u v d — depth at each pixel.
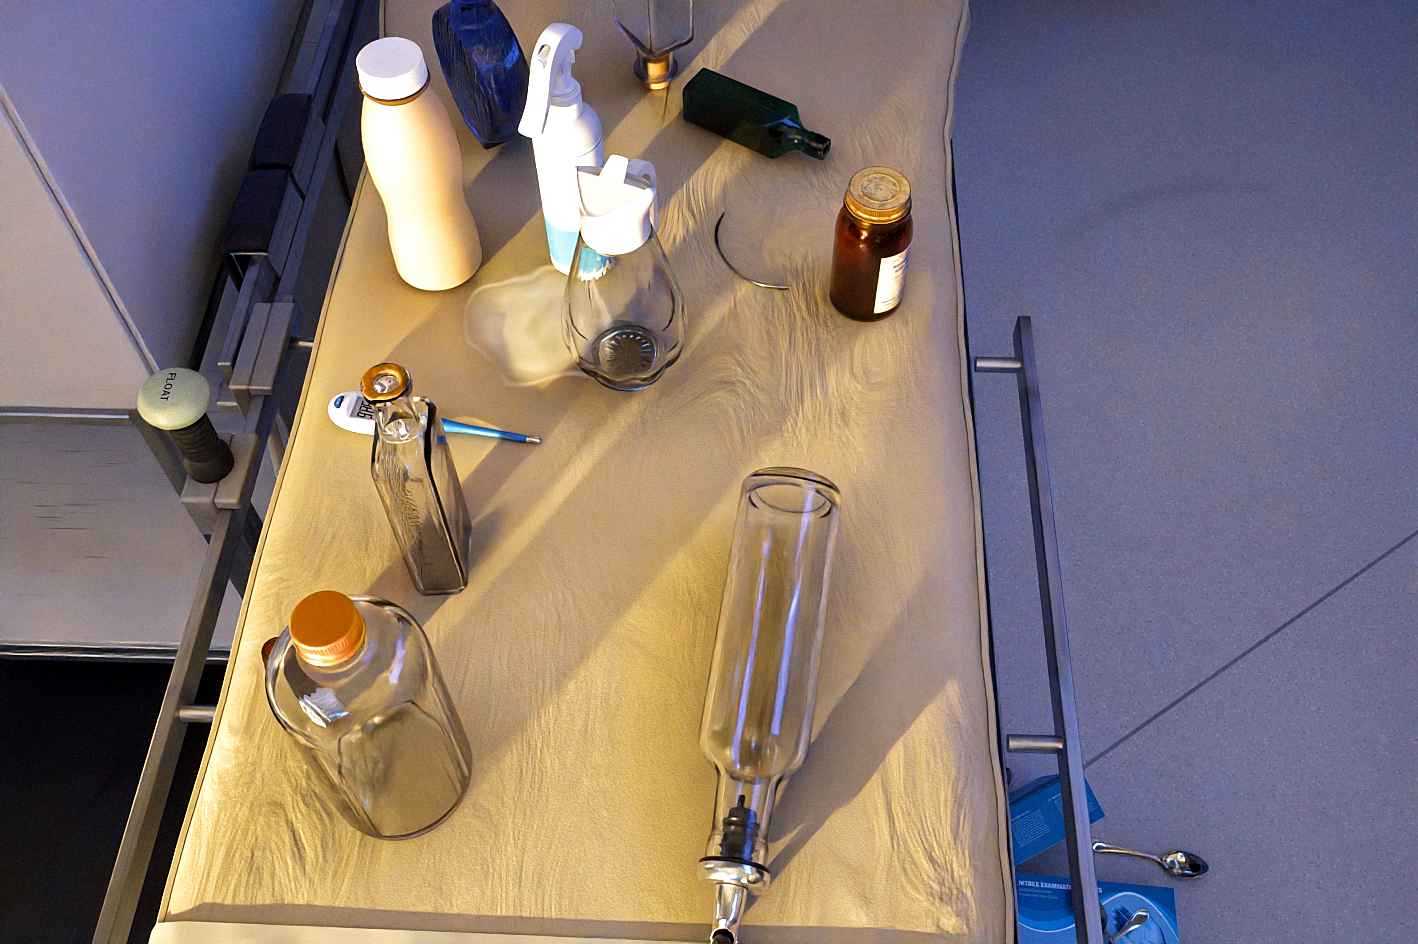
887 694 0.766
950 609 0.797
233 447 0.955
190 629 0.886
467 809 0.729
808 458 0.858
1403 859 1.579
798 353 0.906
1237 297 2.068
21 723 1.671
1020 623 1.755
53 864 1.572
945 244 0.966
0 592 1.524
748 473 0.852
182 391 0.872
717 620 0.793
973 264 2.109
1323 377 1.980
